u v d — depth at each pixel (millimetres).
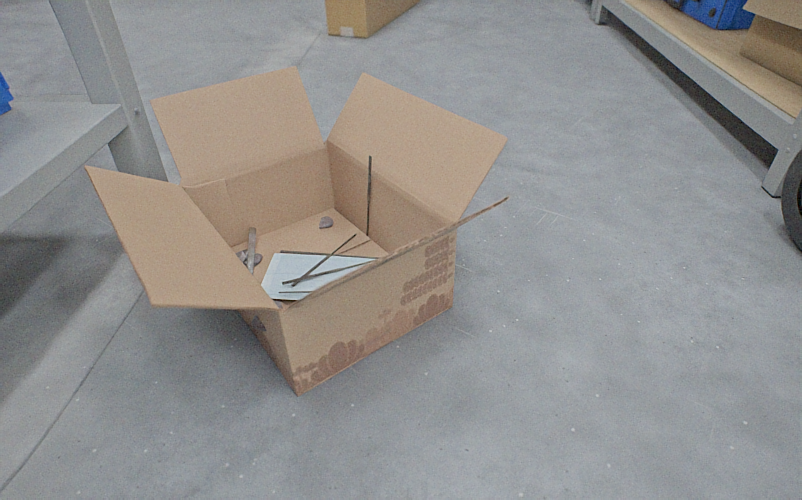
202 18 2075
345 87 1382
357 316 569
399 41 1728
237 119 736
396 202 695
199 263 506
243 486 492
